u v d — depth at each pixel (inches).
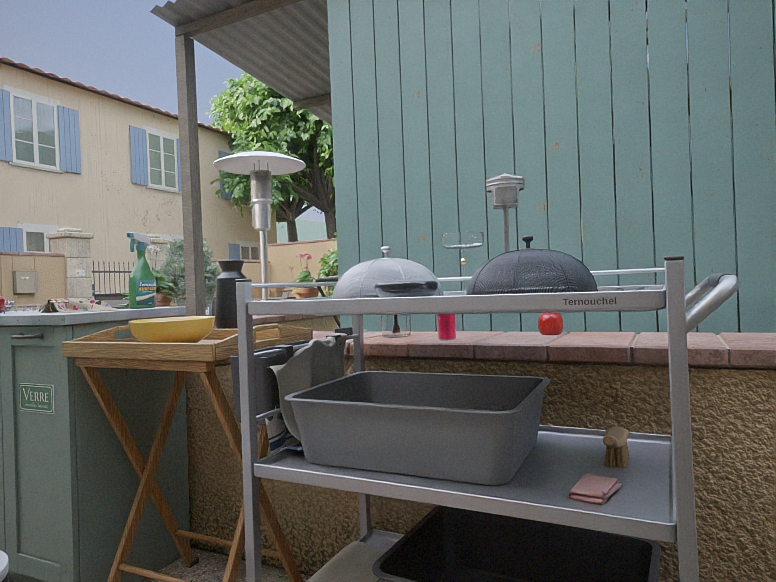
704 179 73.02
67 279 337.07
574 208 80.42
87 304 72.41
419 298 39.77
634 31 76.55
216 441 79.18
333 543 70.43
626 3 76.96
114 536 69.61
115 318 69.99
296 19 115.11
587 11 79.25
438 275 90.21
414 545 51.62
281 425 52.82
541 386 49.01
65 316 64.31
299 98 153.90
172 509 77.58
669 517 35.23
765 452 49.58
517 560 53.98
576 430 54.24
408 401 58.97
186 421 81.76
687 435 32.21
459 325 88.70
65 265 337.75
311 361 54.96
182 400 79.72
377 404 44.15
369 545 62.40
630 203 77.05
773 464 49.27
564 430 54.76
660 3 75.08
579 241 80.18
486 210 86.59
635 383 54.23
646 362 53.01
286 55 129.13
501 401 54.72
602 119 78.53
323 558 71.21
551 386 57.91
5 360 70.59
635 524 33.57
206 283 255.62
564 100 80.83
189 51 116.71
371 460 45.57
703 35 72.88
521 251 44.53
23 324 67.78
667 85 74.81
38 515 68.42
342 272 98.56
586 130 79.52
